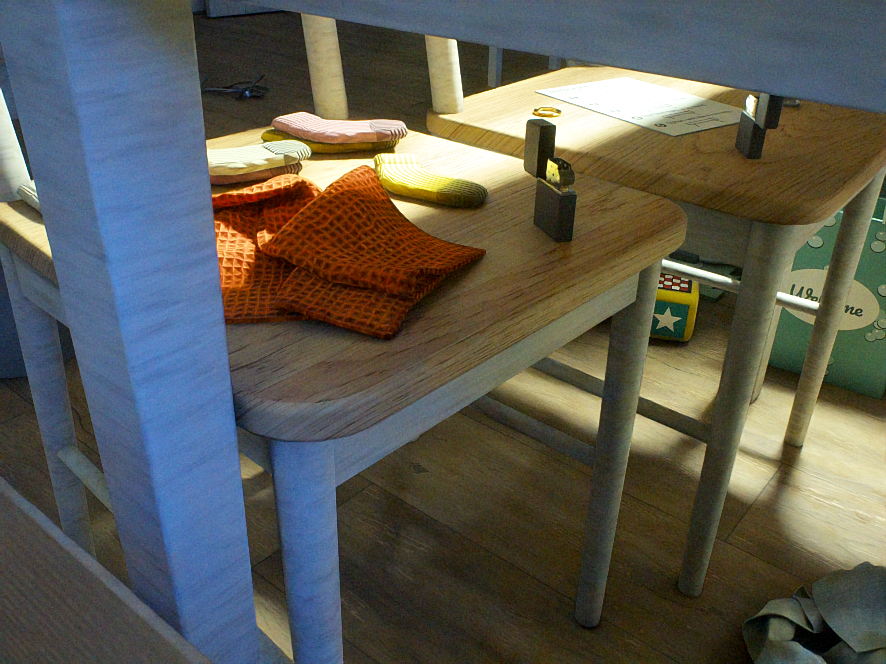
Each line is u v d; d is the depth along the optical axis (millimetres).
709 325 1424
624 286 637
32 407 1165
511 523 982
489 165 715
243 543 427
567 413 1184
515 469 1070
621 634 843
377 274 471
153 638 237
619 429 724
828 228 1178
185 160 325
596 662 813
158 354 345
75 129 291
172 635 232
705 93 968
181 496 382
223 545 416
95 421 383
